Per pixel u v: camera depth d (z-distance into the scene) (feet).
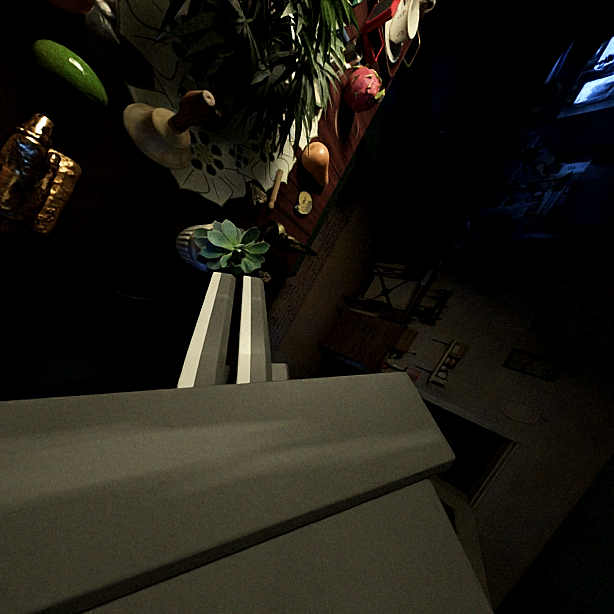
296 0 0.705
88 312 1.392
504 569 4.746
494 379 5.615
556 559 4.099
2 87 0.610
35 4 0.591
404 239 7.294
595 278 8.346
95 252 0.917
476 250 11.725
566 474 4.576
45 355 1.331
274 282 1.877
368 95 1.378
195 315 2.005
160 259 1.118
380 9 1.252
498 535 4.917
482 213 9.380
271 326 5.065
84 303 1.358
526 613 4.048
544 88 5.592
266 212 1.476
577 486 4.445
